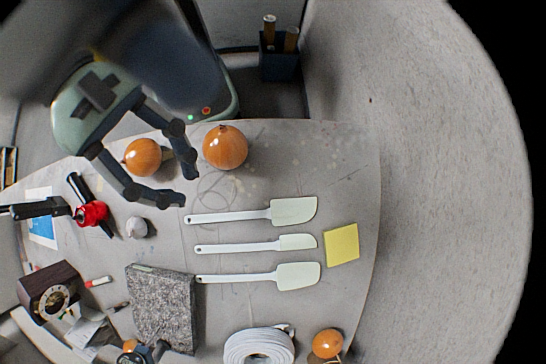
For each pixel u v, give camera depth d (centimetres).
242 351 33.3
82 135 9.6
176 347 37.0
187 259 37.7
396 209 35.4
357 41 32.3
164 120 15.4
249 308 37.5
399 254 33.4
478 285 7.6
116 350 49.3
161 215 37.1
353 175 31.5
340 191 32.3
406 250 30.7
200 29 57.6
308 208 32.7
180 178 35.7
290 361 32.5
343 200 32.4
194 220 35.6
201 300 38.6
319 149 31.8
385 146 37.3
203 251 36.2
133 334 43.7
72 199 40.3
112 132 128.0
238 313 38.0
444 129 15.5
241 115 104.3
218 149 26.8
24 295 22.4
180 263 38.0
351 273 33.9
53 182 41.0
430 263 21.9
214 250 35.9
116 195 38.0
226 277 36.2
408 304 26.4
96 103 8.5
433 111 17.0
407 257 30.1
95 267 41.9
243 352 33.3
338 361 33.1
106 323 42.8
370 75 34.3
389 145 35.5
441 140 17.1
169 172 35.8
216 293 37.9
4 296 33.8
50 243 44.6
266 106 112.7
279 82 108.9
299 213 33.0
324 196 32.8
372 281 44.7
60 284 34.9
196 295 38.6
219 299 38.1
